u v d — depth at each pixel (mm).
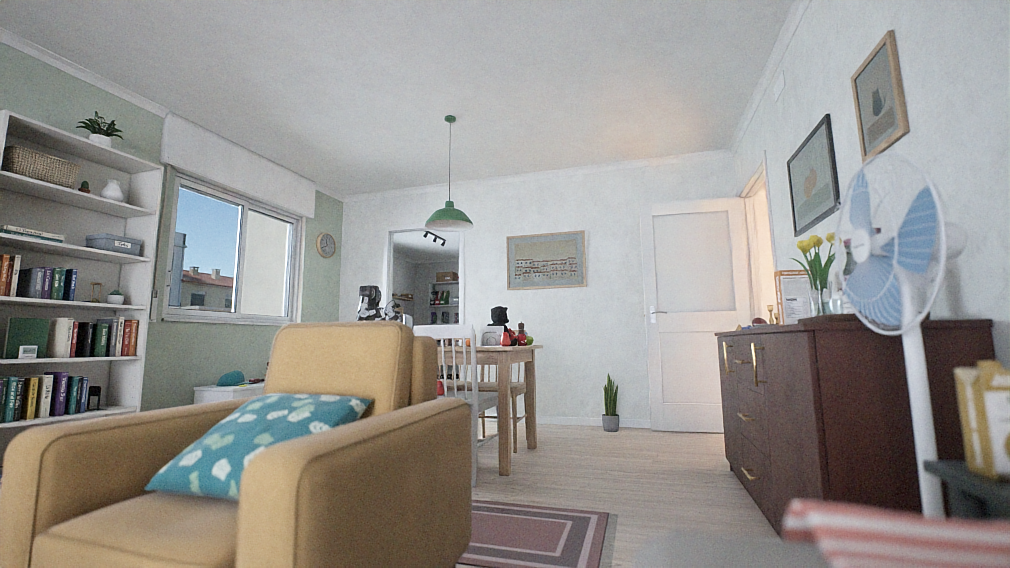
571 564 1541
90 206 2695
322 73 2852
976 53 1168
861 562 330
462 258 4723
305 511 718
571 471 2675
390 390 1289
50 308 2541
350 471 819
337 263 5127
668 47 2632
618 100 3214
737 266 3835
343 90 3049
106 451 1002
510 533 1800
